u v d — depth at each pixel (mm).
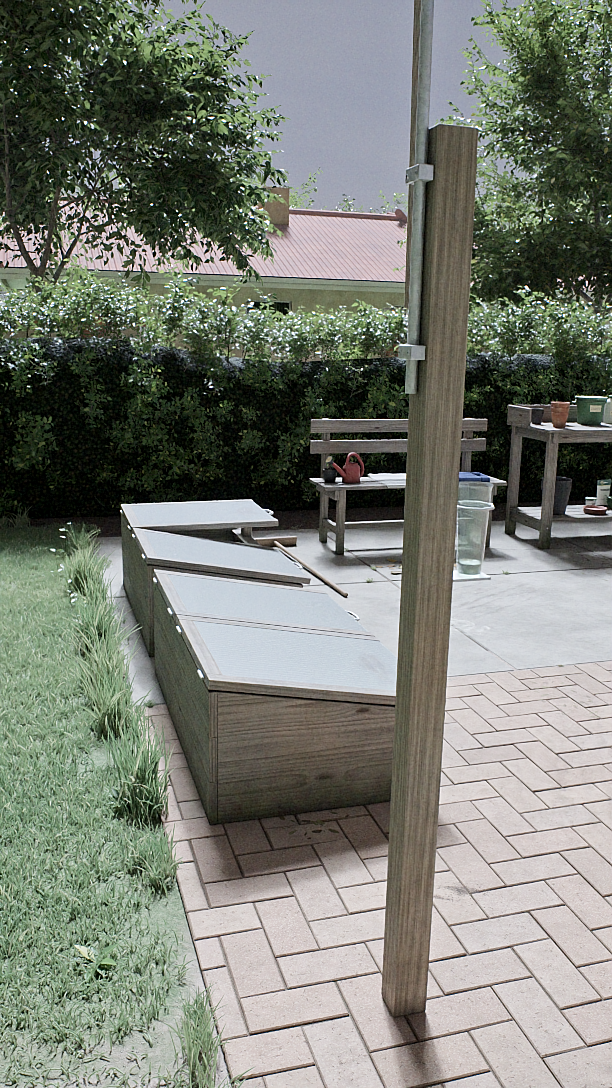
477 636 4362
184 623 3017
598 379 7881
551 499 6136
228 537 5235
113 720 3207
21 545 5908
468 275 1568
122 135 16063
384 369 7243
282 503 7330
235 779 2617
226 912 2235
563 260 14393
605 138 13259
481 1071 1758
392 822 1846
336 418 7290
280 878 2382
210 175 14008
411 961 1870
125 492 6936
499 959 2085
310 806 2710
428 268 1557
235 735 2586
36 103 12556
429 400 1599
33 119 13927
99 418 6561
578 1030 1866
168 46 14541
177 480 7012
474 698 3613
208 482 7089
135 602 4465
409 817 1786
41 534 6242
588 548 6264
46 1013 1878
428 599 1688
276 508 7330
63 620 4416
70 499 6839
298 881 2370
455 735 3269
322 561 5735
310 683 2670
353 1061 1776
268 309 7398
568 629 4497
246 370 6947
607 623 4606
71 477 6777
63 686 3573
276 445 7154
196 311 6927
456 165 1517
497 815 2723
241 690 2563
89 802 2740
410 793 1774
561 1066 1769
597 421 6407
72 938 2105
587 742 3232
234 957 2072
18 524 6478
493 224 14985
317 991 1969
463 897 2317
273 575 4062
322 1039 1833
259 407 7095
